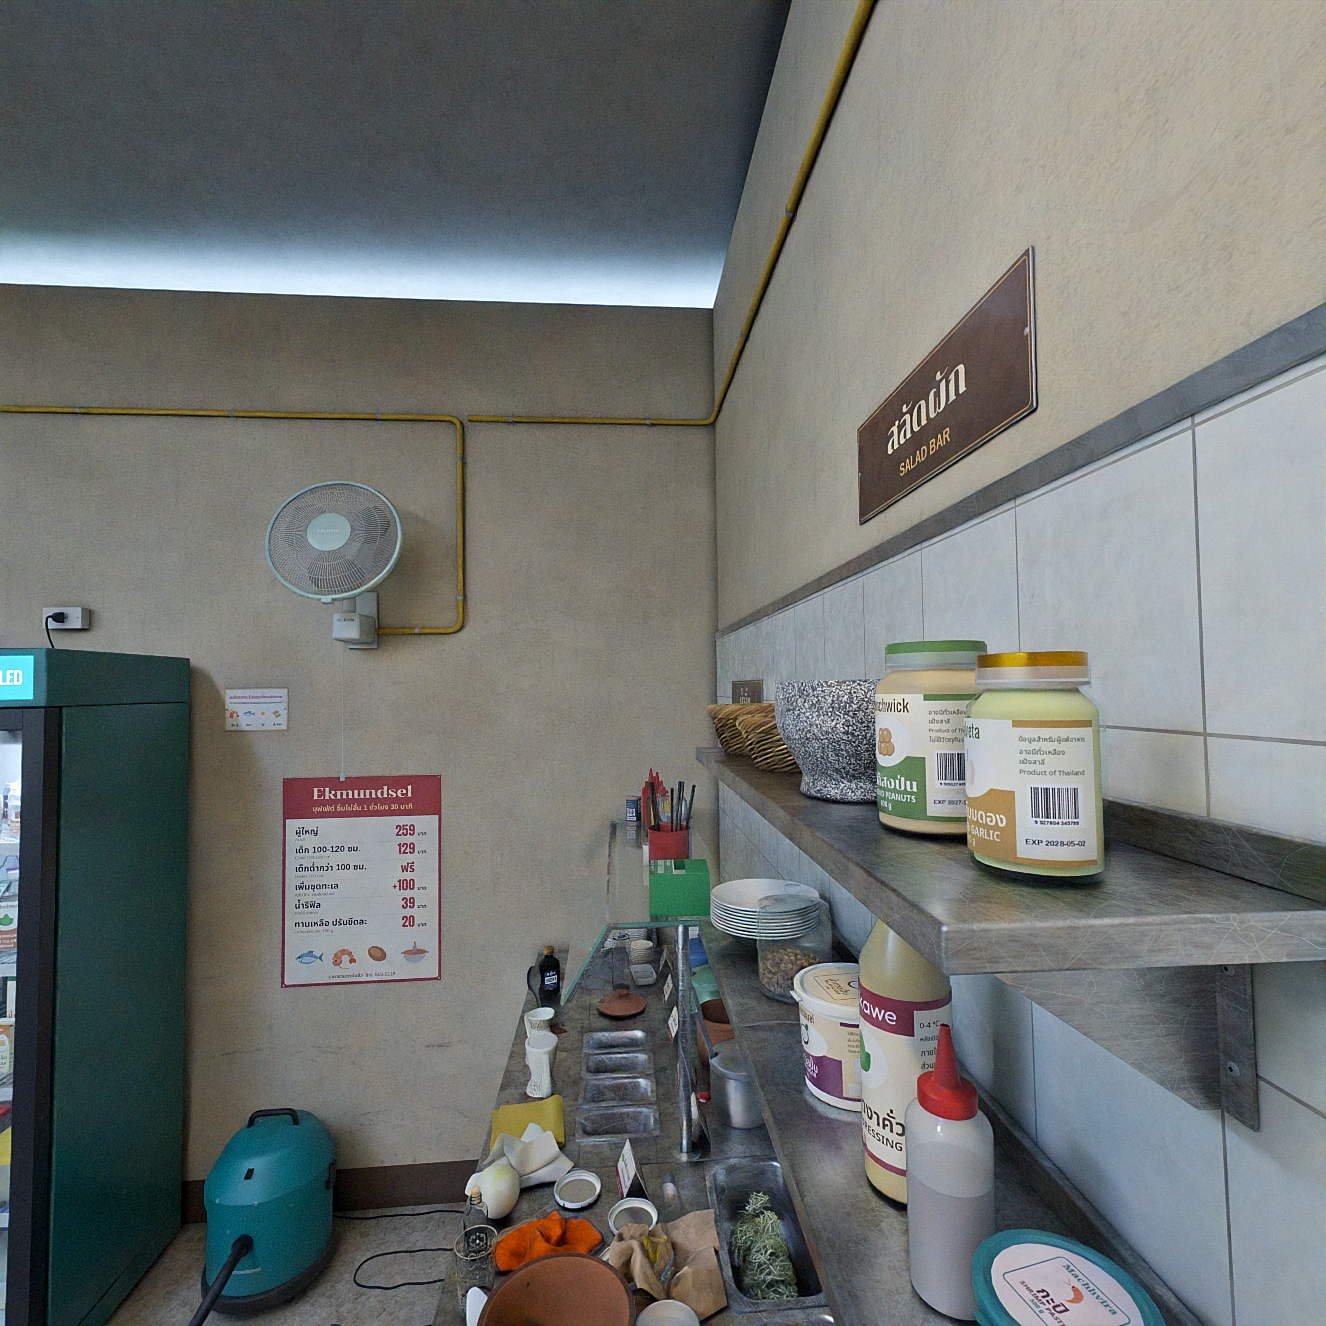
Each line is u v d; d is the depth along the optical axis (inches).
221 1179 79.49
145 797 84.14
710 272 100.95
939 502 32.40
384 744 97.10
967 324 29.44
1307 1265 15.34
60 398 95.38
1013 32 26.31
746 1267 46.18
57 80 68.80
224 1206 77.82
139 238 92.29
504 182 82.66
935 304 32.64
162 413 95.69
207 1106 93.66
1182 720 18.36
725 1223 51.88
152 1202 85.16
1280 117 15.97
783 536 61.88
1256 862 15.76
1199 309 18.12
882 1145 23.97
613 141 76.72
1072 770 15.67
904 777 21.11
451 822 97.44
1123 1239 20.72
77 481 95.17
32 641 94.00
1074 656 16.18
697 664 100.97
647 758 99.91
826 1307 40.93
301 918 95.32
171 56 66.25
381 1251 87.73
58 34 64.09
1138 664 19.86
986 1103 27.41
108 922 77.95
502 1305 34.56
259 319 97.83
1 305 95.23
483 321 100.29
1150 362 19.74
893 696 21.47
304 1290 82.34
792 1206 50.55
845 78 44.75
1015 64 26.18
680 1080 54.80
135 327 96.48
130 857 81.49
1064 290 23.43
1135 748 20.01
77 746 73.68
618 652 100.13
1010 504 26.10
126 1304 81.11
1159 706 19.12
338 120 73.60
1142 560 19.67
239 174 81.09
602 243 94.09
